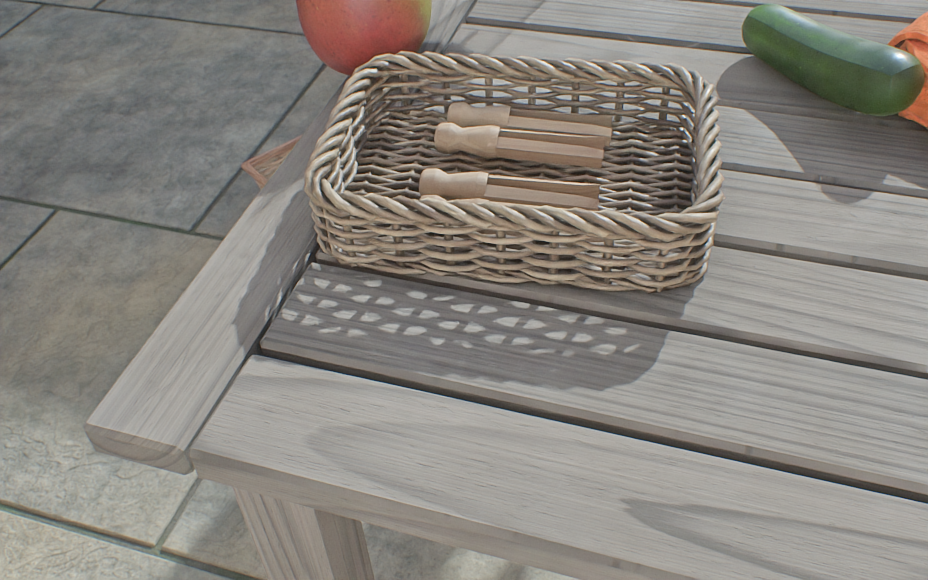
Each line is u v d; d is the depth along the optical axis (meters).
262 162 1.621
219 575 1.199
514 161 0.607
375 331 0.498
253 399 0.468
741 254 0.530
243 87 2.093
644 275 0.512
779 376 0.461
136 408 0.467
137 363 0.490
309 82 2.102
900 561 0.385
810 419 0.441
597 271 0.504
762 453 0.430
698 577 0.384
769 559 0.388
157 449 0.451
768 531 0.398
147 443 0.453
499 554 0.416
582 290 0.515
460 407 0.458
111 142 1.954
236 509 1.265
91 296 1.599
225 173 1.850
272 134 1.945
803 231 0.541
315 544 0.562
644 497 0.414
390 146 0.614
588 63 0.594
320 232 0.540
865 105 0.590
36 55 2.253
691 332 0.495
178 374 0.483
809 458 0.424
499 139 0.578
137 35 2.304
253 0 2.418
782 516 0.404
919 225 0.540
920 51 0.602
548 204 0.536
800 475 0.430
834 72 0.605
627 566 0.391
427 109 0.642
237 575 1.198
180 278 1.623
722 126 0.625
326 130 0.555
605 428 0.452
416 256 0.521
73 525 1.266
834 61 0.606
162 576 1.196
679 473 0.423
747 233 0.542
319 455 0.440
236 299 0.523
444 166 0.594
